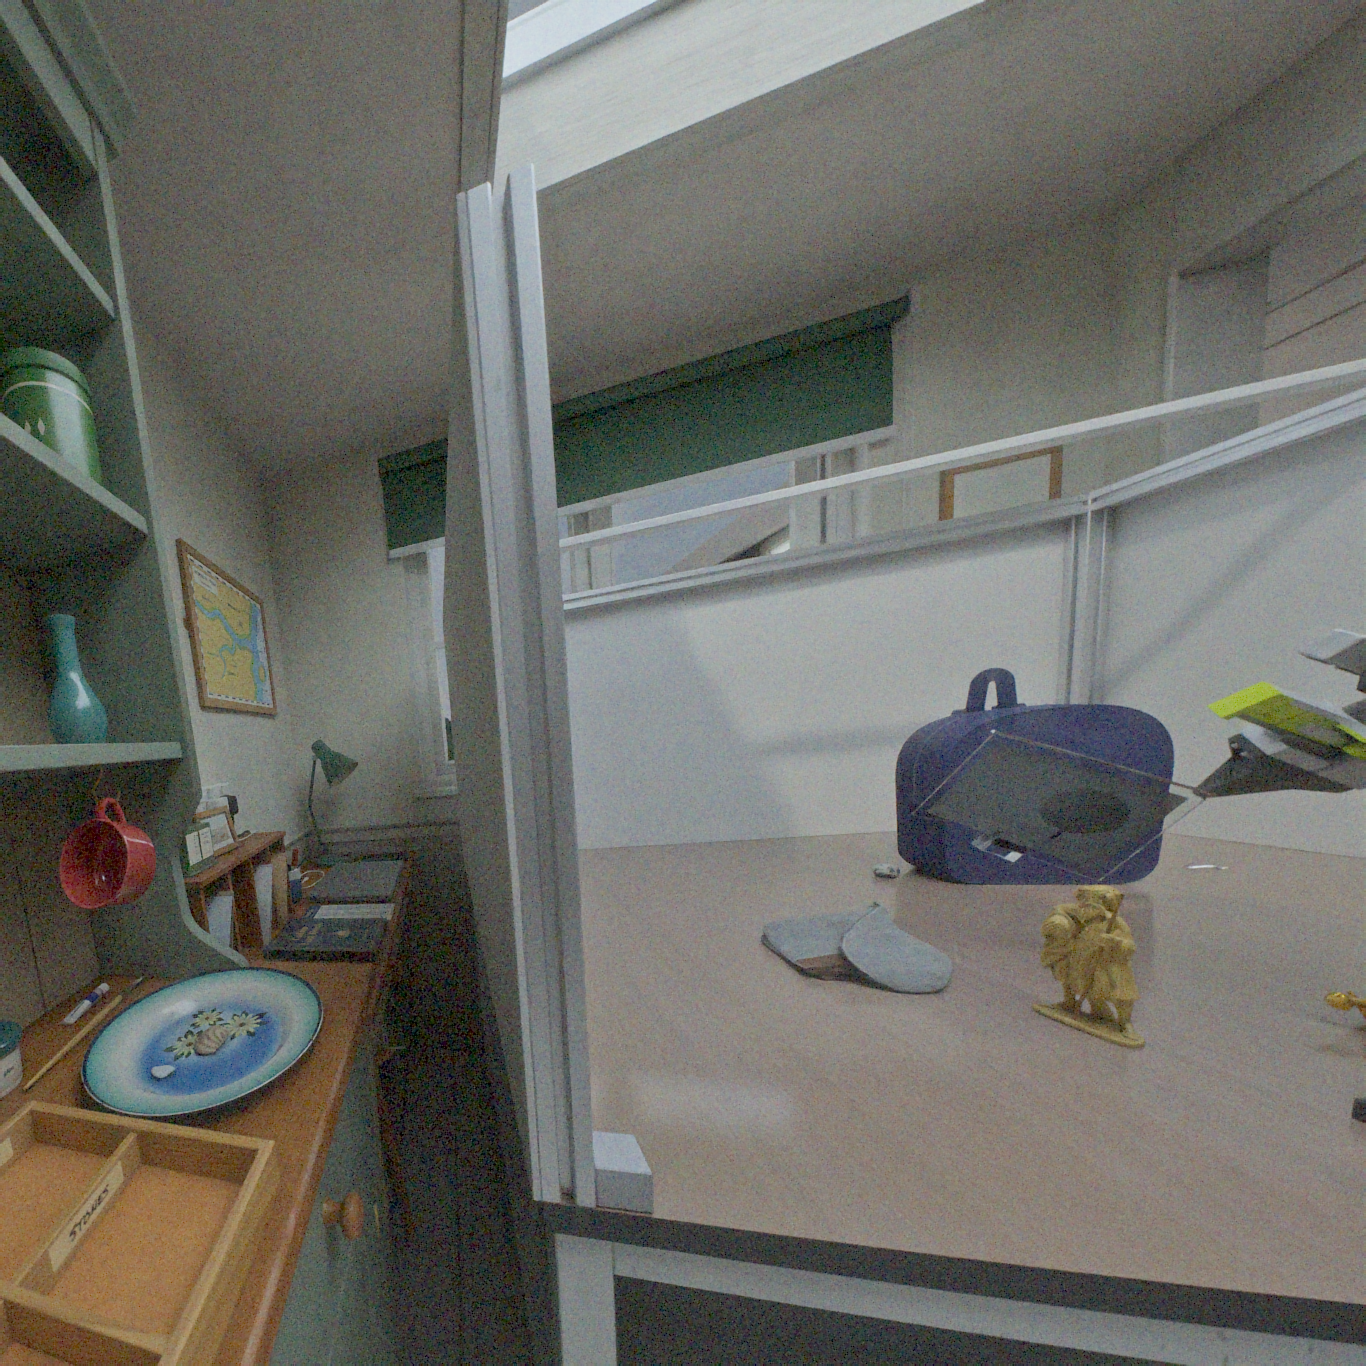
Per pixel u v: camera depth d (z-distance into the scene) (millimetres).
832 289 1081
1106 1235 284
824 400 1122
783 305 1111
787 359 1135
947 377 1066
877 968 552
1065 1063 412
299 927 944
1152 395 934
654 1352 625
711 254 963
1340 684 690
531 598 309
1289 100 741
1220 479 783
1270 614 747
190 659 1024
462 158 745
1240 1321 251
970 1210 309
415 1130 1316
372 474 1462
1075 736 709
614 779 1272
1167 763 677
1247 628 771
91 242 495
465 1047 1629
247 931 909
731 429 1181
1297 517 713
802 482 1232
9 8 384
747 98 711
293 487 1538
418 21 600
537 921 328
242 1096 343
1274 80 752
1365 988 441
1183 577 835
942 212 926
